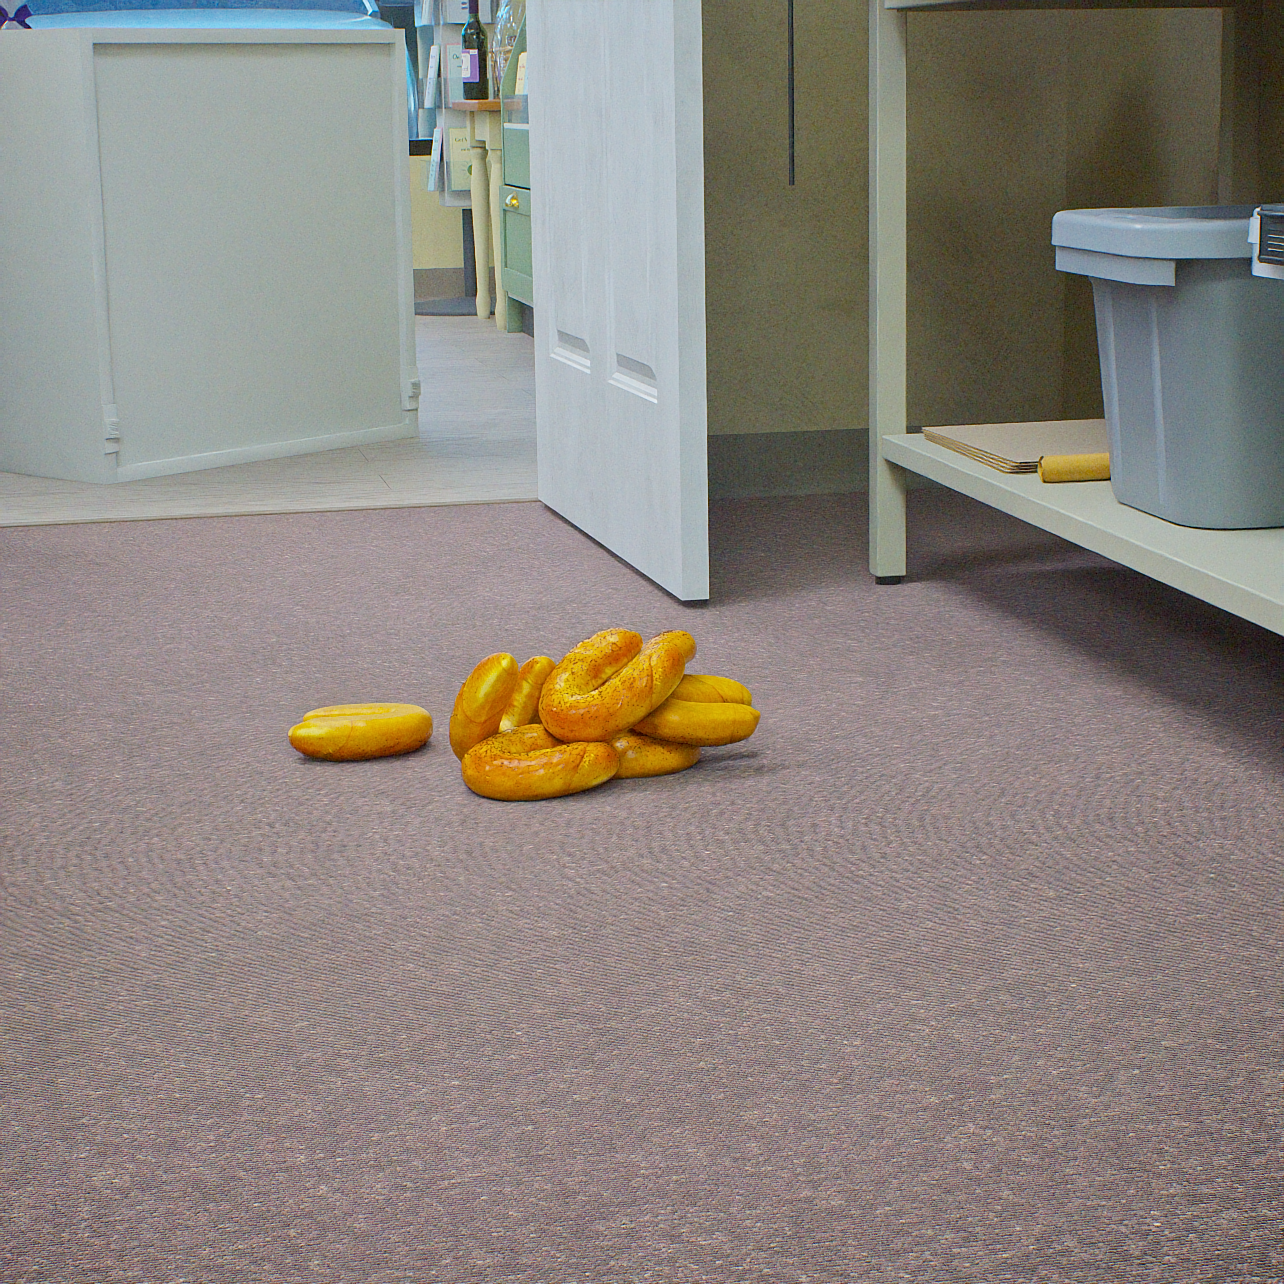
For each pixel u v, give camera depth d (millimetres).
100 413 4590
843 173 4282
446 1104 1765
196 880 2279
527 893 2224
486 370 6371
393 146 5062
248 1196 1624
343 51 4940
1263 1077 1785
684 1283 1494
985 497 3111
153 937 2127
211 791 2569
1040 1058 1828
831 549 3838
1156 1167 1641
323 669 3103
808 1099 1762
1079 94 4276
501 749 2545
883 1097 1763
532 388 5970
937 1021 1903
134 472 4657
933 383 4378
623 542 3706
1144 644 3155
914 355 4362
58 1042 1894
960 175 4320
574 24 3803
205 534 4071
